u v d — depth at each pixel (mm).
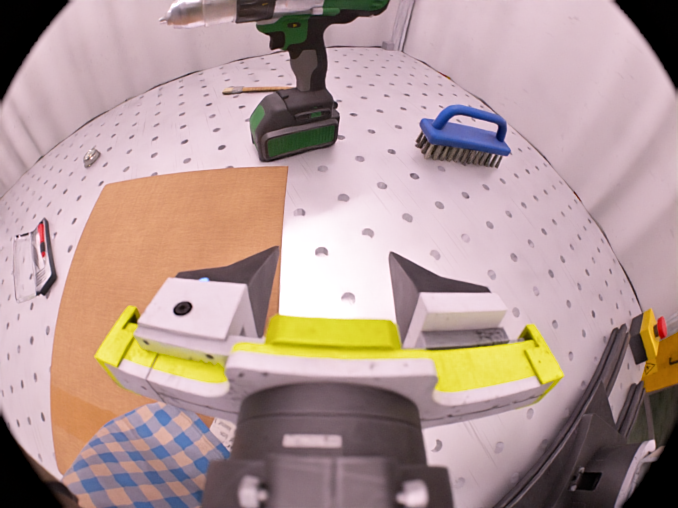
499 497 136
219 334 74
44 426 90
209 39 390
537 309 240
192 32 352
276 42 187
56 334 150
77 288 182
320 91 260
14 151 193
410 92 447
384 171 309
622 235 297
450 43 478
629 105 178
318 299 222
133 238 222
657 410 650
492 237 281
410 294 111
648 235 231
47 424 95
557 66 282
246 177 276
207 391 66
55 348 142
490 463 157
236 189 266
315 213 265
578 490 86
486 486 145
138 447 109
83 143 308
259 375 56
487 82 470
